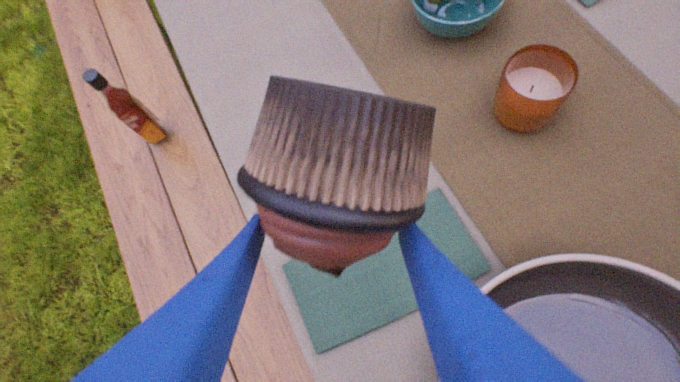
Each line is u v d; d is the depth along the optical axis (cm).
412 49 51.8
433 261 11.1
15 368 126.4
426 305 10.5
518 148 44.8
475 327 8.3
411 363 39.1
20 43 177.7
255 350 71.4
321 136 10.6
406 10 54.3
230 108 53.6
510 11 51.4
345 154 10.6
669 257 38.4
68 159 151.8
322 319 41.5
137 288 79.3
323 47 54.7
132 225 84.6
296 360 69.6
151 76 98.5
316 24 56.3
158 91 96.5
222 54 57.2
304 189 10.8
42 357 125.6
